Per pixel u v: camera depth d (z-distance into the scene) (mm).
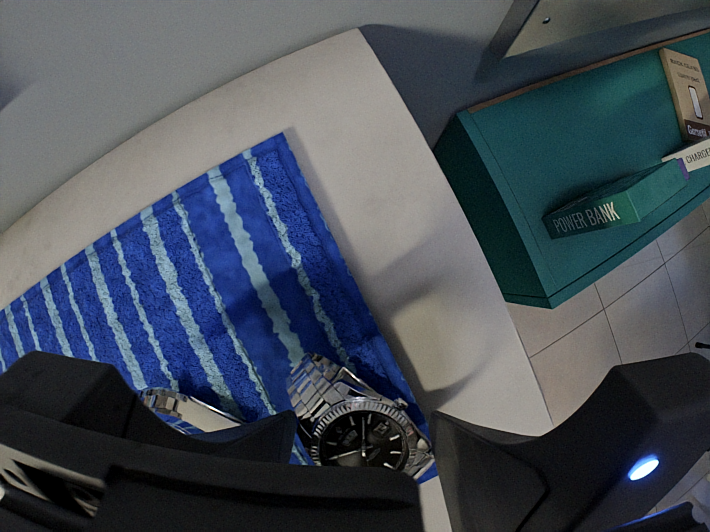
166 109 183
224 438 76
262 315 168
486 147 416
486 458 74
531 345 1099
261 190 173
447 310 172
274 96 182
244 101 182
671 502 1025
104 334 167
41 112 125
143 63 140
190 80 171
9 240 176
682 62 417
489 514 68
